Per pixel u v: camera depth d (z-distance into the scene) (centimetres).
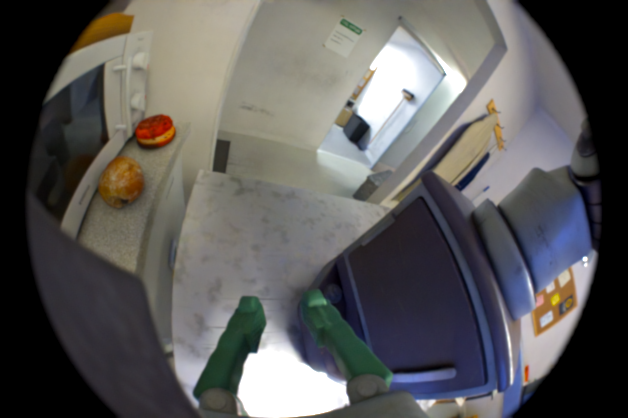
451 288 9.3
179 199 49.5
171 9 16.5
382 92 305.3
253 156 183.3
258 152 191.5
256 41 117.9
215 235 22.8
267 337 17.5
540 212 5.2
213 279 19.1
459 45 109.3
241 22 30.5
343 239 33.9
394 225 15.3
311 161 228.8
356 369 6.0
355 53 145.8
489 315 6.1
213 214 24.6
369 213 43.6
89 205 14.0
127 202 19.0
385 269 15.3
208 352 13.1
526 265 5.4
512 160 102.5
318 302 12.2
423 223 12.7
